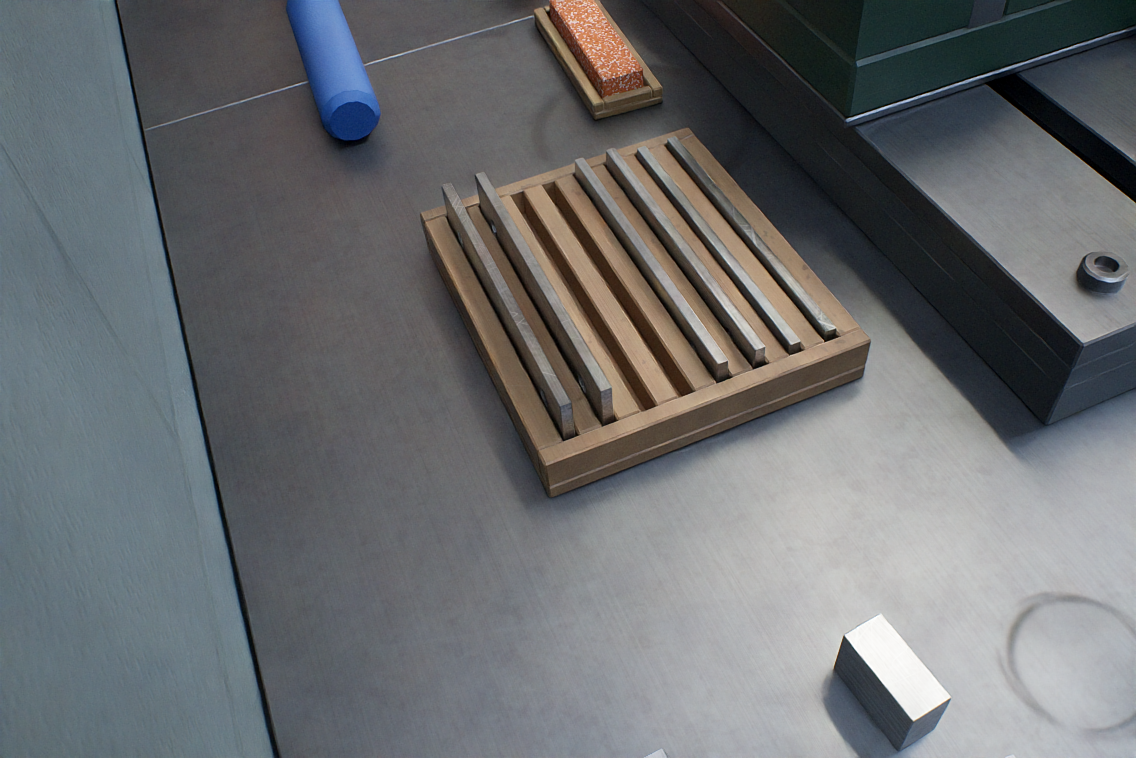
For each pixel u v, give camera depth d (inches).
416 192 21.34
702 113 22.35
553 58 24.28
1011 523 15.04
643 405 16.61
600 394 15.24
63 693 7.45
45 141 13.49
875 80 17.80
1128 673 13.39
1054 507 15.15
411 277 19.63
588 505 15.87
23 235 10.82
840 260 18.98
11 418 8.47
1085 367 15.17
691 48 23.84
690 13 23.23
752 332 16.22
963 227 16.45
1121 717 13.02
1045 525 14.96
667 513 15.66
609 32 23.31
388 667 14.35
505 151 22.02
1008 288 15.81
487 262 17.23
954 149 17.78
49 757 6.80
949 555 14.78
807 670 13.82
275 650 14.66
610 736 13.45
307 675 14.37
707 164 19.66
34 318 10.16
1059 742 12.88
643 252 17.65
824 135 19.50
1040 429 16.10
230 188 21.98
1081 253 15.85
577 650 14.29
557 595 14.89
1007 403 16.49
